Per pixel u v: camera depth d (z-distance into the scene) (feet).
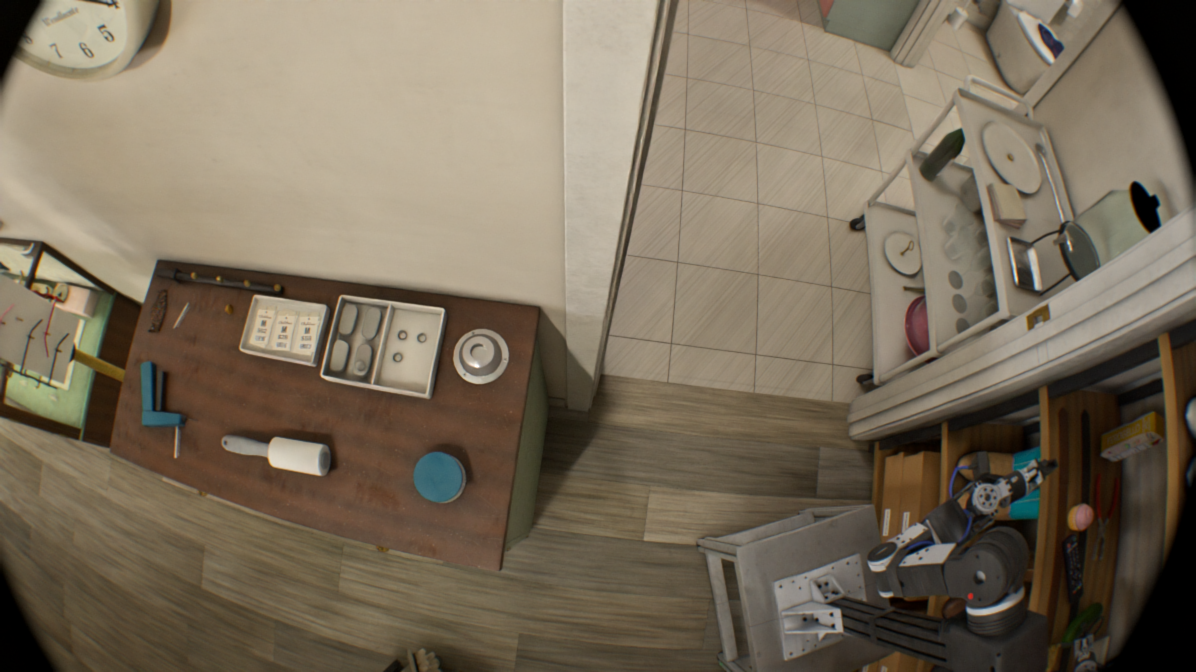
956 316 4.719
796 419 6.043
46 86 1.324
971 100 4.246
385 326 3.037
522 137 1.721
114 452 2.800
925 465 4.813
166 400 2.938
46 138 1.692
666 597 5.427
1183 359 1.789
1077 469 2.851
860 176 7.105
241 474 2.827
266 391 2.989
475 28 1.276
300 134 1.776
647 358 6.234
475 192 2.083
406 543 2.761
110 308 4.298
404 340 3.095
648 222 6.756
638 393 6.111
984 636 1.789
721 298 6.474
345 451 2.903
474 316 3.161
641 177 2.109
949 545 2.259
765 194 6.937
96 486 5.438
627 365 6.205
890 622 2.780
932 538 2.484
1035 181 3.943
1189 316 1.728
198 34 1.238
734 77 7.572
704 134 7.204
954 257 4.924
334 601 5.283
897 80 7.805
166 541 5.319
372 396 3.004
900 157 7.264
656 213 6.797
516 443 2.949
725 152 7.122
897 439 5.290
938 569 2.157
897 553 2.503
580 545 5.595
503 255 2.603
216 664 4.869
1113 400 3.016
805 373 6.212
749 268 6.601
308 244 2.737
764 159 7.113
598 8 1.137
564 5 1.141
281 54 1.365
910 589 2.331
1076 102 3.609
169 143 1.823
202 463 2.830
